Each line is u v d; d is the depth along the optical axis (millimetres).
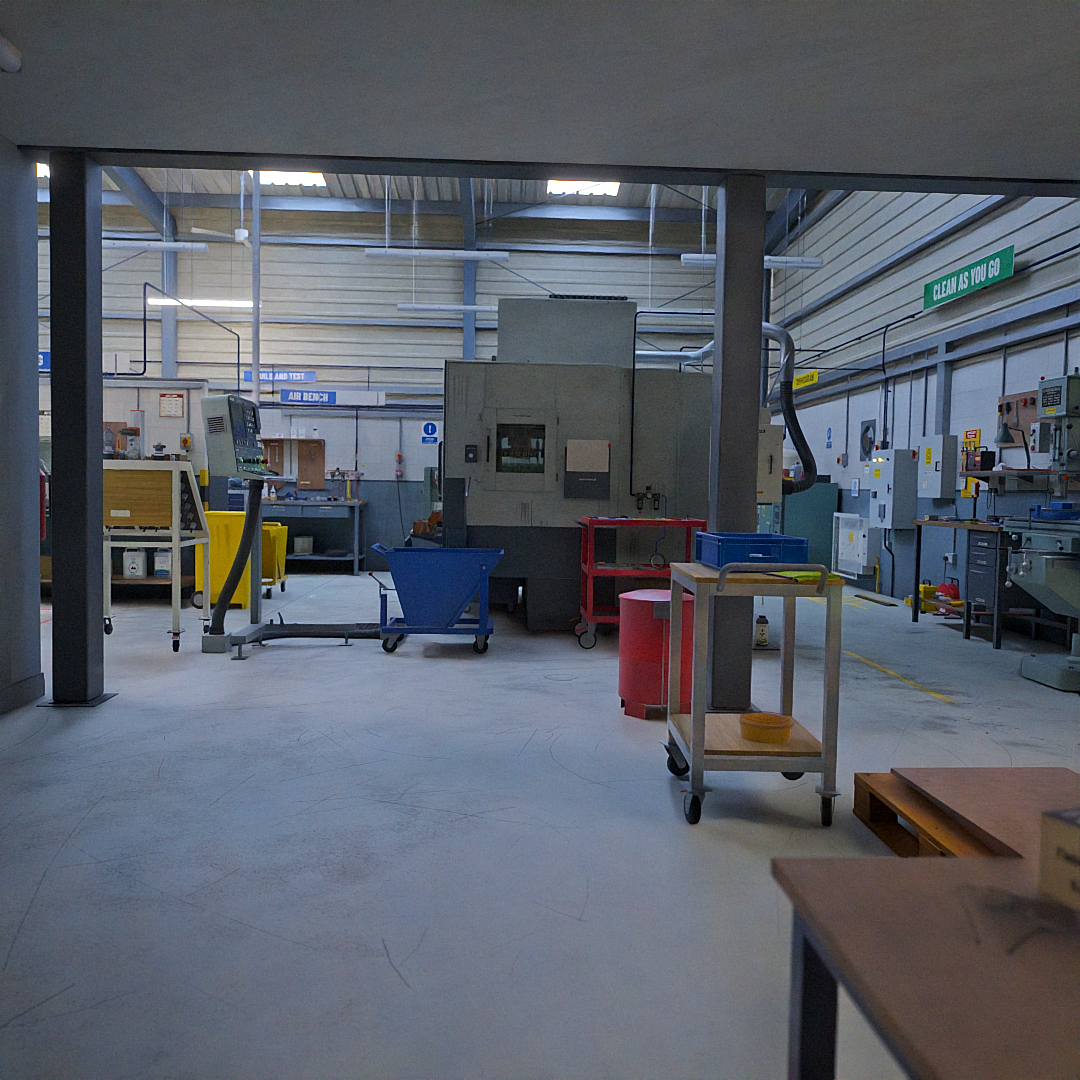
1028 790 3020
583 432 7340
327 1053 1898
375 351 15306
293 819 3213
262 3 3213
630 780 3715
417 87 3868
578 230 15319
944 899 1205
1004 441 7540
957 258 9132
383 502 12373
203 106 4107
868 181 4860
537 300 8070
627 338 8114
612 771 3829
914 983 996
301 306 15224
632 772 3821
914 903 1191
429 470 11521
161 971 2202
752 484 4862
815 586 3164
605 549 7392
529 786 3617
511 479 7313
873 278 11266
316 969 2225
